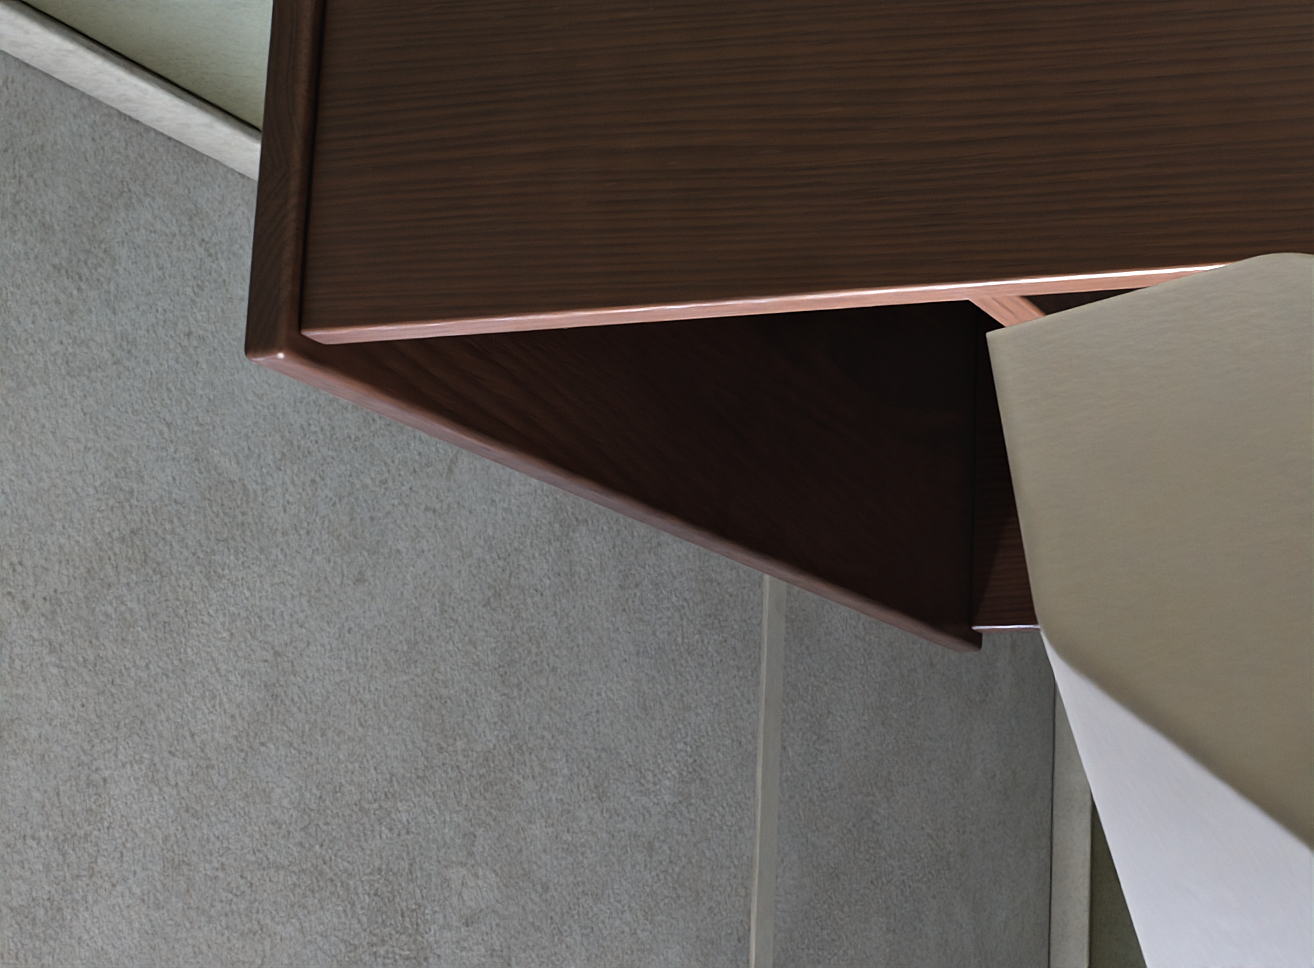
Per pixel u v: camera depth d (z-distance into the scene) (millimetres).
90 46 1488
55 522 1507
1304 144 891
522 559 1974
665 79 987
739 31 979
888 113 950
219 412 1652
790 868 2361
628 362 1267
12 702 1465
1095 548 92
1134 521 93
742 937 2268
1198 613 86
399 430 1835
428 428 1123
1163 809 85
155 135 1609
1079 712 88
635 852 2105
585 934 2026
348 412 1780
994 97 936
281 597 1700
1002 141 932
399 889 1802
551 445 1197
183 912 1590
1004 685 2870
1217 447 95
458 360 1130
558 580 2020
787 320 1431
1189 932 89
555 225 992
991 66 939
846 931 2463
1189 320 105
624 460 1258
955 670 2743
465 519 1905
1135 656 85
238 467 1667
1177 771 82
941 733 2700
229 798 1638
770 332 1411
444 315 1002
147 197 1599
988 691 2826
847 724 2490
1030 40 936
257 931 1655
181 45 1498
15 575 1474
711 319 1349
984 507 1660
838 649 2480
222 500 1650
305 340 1030
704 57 983
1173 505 93
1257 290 106
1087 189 916
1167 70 914
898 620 1558
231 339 1667
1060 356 106
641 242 977
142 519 1578
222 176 1668
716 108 976
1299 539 88
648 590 2149
